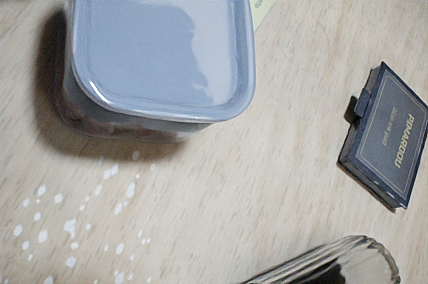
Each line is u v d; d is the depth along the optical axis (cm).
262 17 38.9
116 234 29.3
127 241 29.5
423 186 43.9
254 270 33.2
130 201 30.2
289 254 34.9
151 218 30.6
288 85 38.6
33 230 27.0
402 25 48.3
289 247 35.0
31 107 28.6
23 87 28.6
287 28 40.1
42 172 28.0
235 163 34.5
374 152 39.3
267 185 35.4
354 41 43.8
